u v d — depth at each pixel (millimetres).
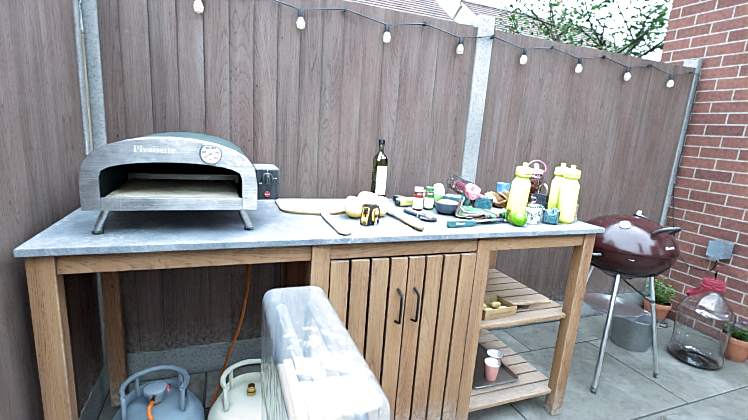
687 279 2815
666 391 2059
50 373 1031
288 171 1874
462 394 1579
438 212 1688
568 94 2371
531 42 2190
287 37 1743
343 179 1984
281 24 1725
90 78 1519
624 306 2188
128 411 1332
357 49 1860
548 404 1826
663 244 1868
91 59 1507
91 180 1018
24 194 1039
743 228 2509
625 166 2680
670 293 2924
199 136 1317
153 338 1826
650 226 1938
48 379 1032
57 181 1264
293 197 1908
